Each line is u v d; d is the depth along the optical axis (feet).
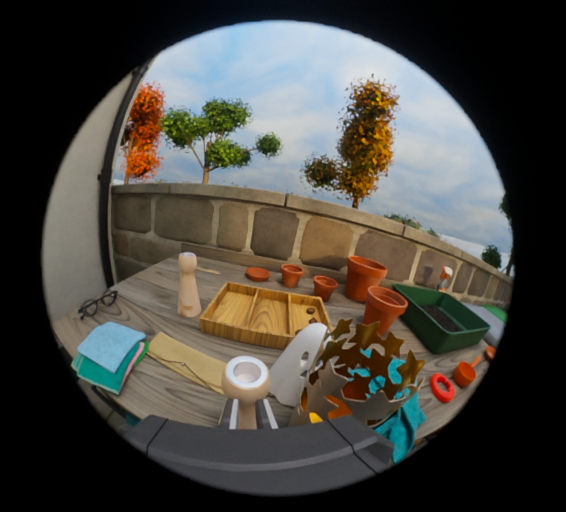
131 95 1.496
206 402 0.607
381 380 0.787
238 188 2.266
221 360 0.906
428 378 0.773
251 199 2.299
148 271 1.722
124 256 2.841
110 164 1.947
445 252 2.276
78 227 1.716
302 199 2.253
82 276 1.938
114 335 0.657
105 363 0.467
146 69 1.308
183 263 1.110
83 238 1.893
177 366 0.731
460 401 0.434
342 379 0.270
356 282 1.939
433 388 0.647
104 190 2.038
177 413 0.491
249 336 1.087
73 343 0.462
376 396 0.217
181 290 1.175
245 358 0.441
